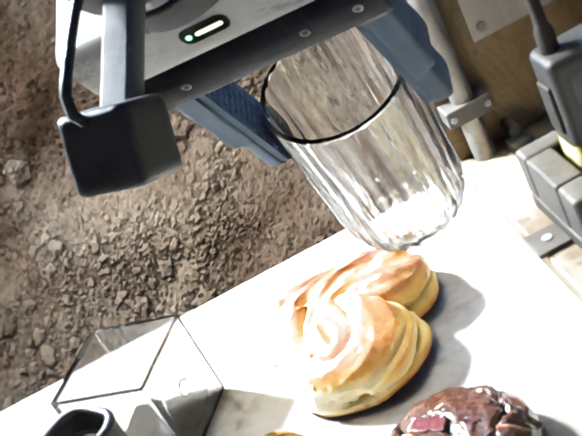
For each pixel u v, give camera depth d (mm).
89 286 1416
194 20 346
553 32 658
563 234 723
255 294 878
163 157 293
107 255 1413
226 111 421
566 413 619
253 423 740
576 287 680
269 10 345
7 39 1341
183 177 1418
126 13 308
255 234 1418
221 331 855
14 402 1429
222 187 1412
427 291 744
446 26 817
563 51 658
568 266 699
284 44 364
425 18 791
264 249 1418
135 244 1410
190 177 1416
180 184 1417
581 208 666
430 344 707
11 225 1422
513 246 775
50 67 1362
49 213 1415
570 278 688
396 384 686
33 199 1408
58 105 1381
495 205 805
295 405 736
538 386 647
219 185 1413
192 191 1411
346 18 354
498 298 733
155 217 1409
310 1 345
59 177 1404
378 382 680
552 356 663
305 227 1416
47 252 1420
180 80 376
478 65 837
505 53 837
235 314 866
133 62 302
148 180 286
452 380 686
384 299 727
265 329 763
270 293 869
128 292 1416
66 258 1416
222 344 839
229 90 430
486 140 846
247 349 818
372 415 692
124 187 287
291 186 1416
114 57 305
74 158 290
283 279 878
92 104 1385
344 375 678
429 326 742
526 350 678
